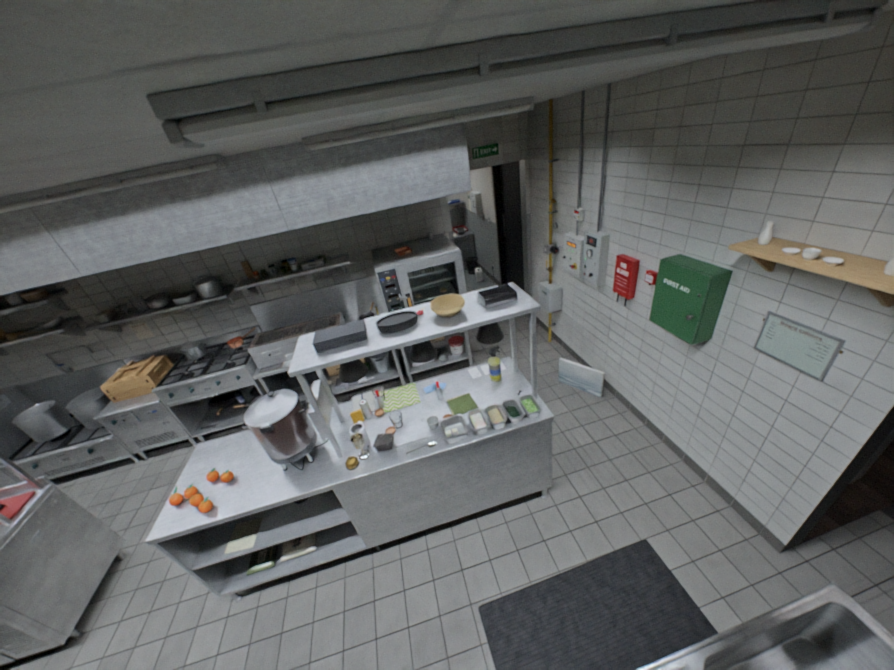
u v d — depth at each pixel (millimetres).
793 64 1336
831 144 1291
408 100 591
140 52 347
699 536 2113
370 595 2138
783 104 1404
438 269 3952
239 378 3320
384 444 1959
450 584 2118
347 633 1984
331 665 1867
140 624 2197
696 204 1914
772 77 1415
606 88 2334
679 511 2261
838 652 1144
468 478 2131
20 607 1890
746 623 1096
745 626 1090
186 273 3421
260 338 3575
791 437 1731
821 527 2036
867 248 1270
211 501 1842
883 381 1323
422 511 2188
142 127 734
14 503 2093
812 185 1383
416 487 2051
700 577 1932
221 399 3976
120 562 2601
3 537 1902
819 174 1351
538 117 3269
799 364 1601
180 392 3258
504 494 2317
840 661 1143
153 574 2478
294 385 3882
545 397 3400
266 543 2013
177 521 1807
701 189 1861
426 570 2211
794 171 1430
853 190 1265
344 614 2070
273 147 2243
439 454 1938
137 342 3636
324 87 544
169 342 3719
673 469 2523
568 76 636
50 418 3383
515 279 5286
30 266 2235
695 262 1967
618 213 2550
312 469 1967
